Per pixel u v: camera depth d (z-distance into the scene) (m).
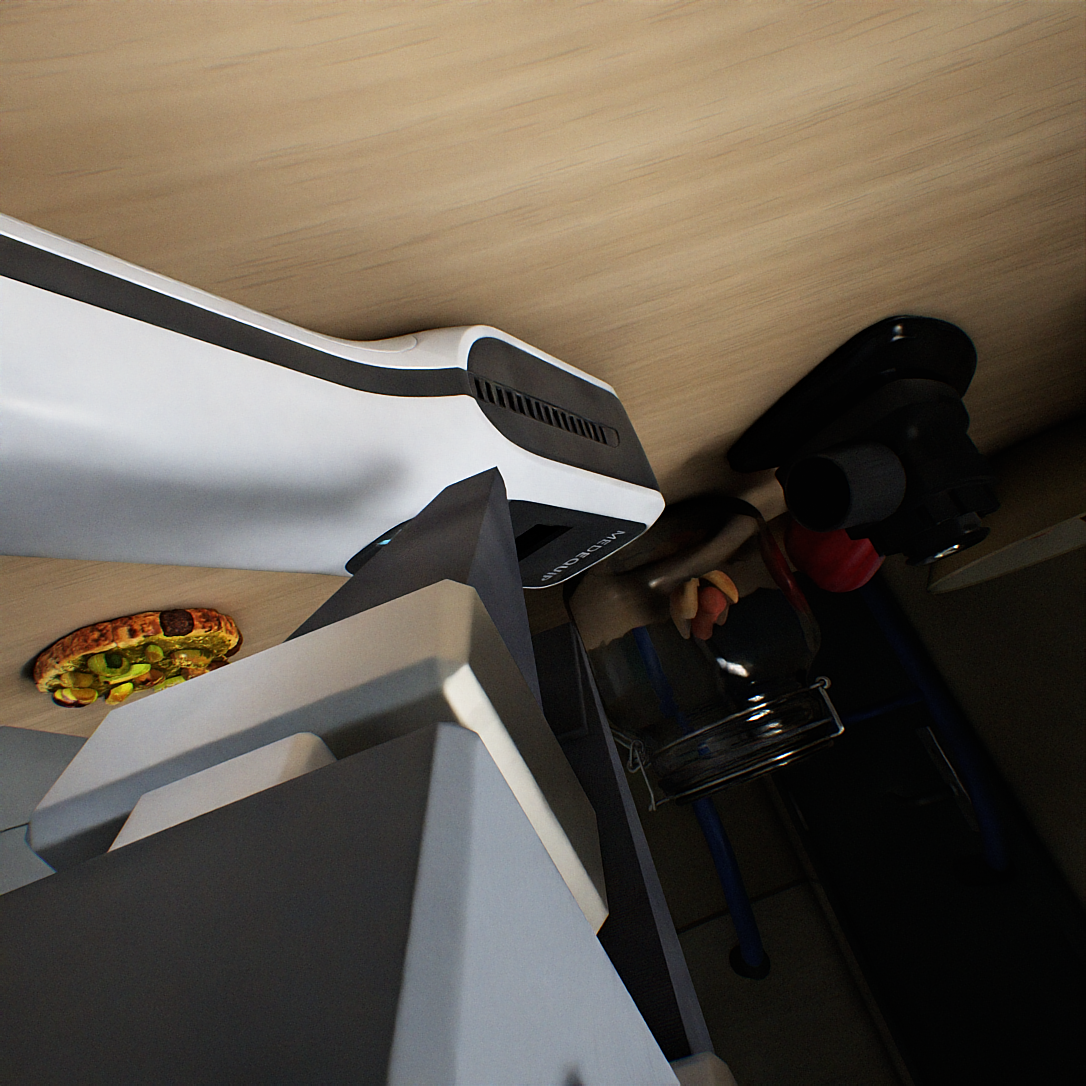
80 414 0.106
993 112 0.207
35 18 0.114
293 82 0.132
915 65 0.181
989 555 0.517
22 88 0.121
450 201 0.164
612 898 0.100
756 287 0.238
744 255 0.220
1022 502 0.512
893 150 0.204
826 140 0.191
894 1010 1.741
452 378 0.165
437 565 0.079
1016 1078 1.317
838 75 0.174
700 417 0.311
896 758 1.299
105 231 0.145
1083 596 0.799
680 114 0.166
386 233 0.166
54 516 0.118
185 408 0.117
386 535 0.164
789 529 0.493
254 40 0.125
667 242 0.202
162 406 0.114
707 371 0.276
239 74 0.128
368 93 0.138
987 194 0.240
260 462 0.127
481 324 0.204
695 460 0.354
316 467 0.135
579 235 0.187
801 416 0.321
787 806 1.914
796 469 0.312
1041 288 0.318
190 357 0.121
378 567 0.091
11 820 0.939
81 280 0.113
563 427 0.197
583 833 0.057
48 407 0.103
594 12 0.140
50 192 0.136
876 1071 1.882
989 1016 1.325
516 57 0.141
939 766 1.167
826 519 0.317
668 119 0.166
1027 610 0.879
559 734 0.127
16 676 0.308
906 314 0.294
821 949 1.964
